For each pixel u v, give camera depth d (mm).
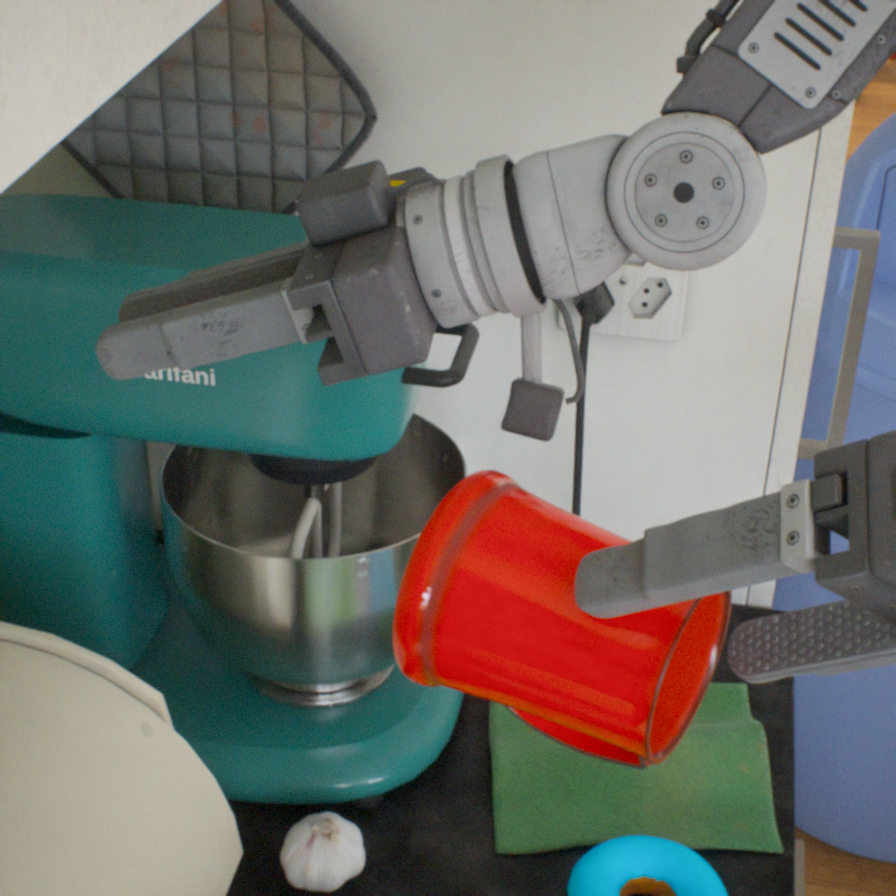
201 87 1047
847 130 1007
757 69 613
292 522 1129
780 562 503
